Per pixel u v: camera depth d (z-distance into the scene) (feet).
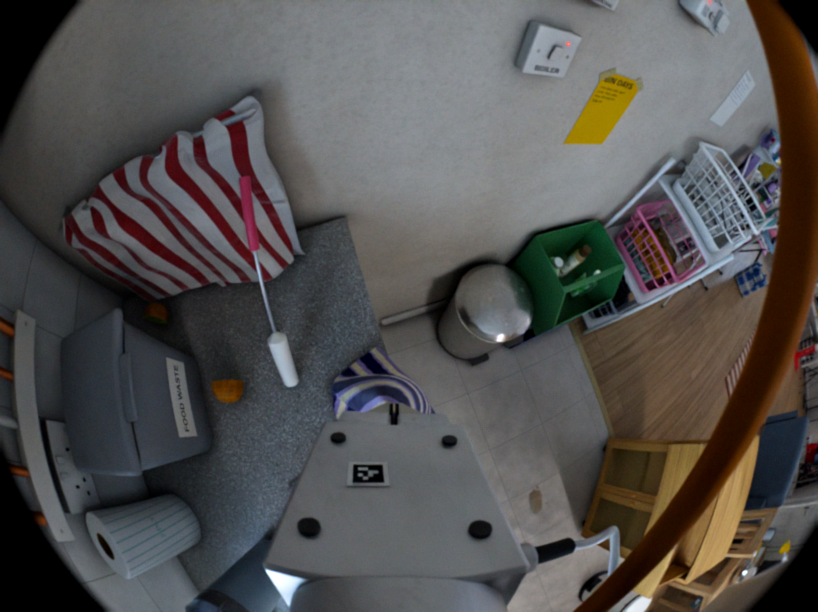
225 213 1.014
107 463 0.419
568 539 0.194
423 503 0.215
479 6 0.729
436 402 4.173
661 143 2.044
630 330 5.000
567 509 3.608
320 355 1.404
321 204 1.591
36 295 0.395
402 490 0.233
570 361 4.630
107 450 0.442
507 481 3.783
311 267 1.574
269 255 1.344
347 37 0.741
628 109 1.501
